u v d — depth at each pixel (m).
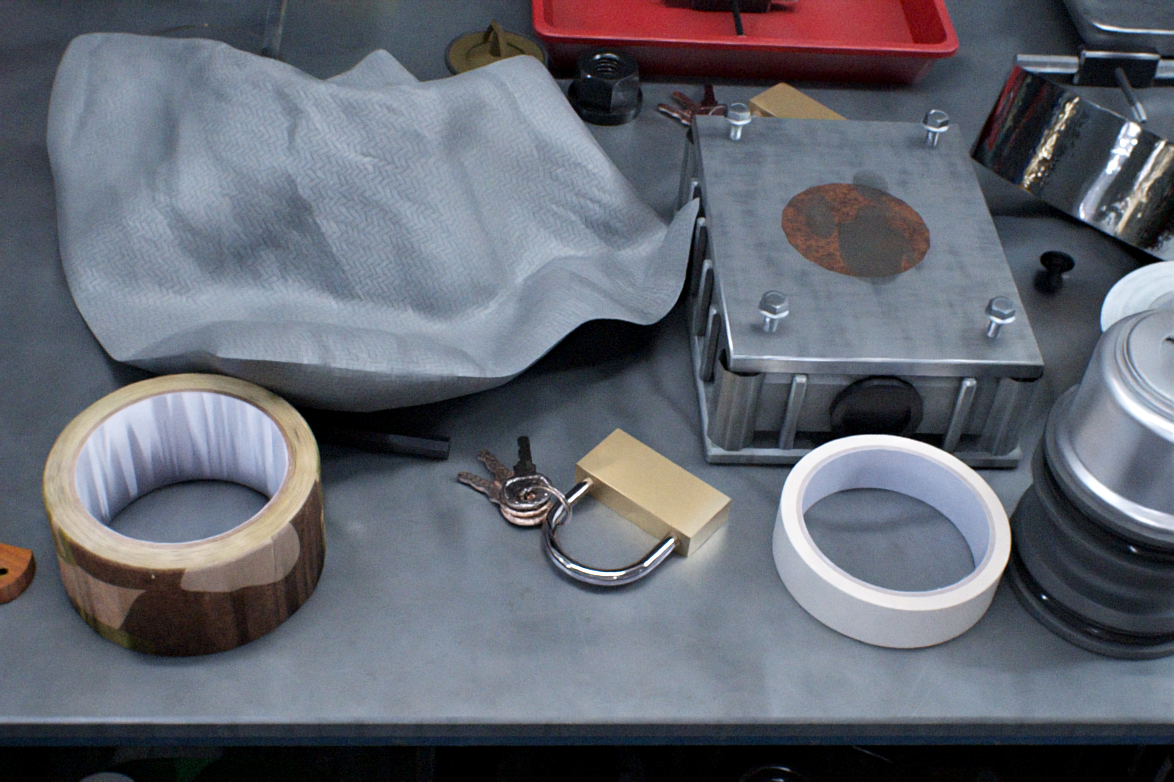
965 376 0.673
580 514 0.664
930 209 0.733
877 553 0.662
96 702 0.581
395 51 0.900
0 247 0.754
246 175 0.722
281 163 0.719
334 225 0.724
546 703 0.596
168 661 0.596
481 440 0.690
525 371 0.723
